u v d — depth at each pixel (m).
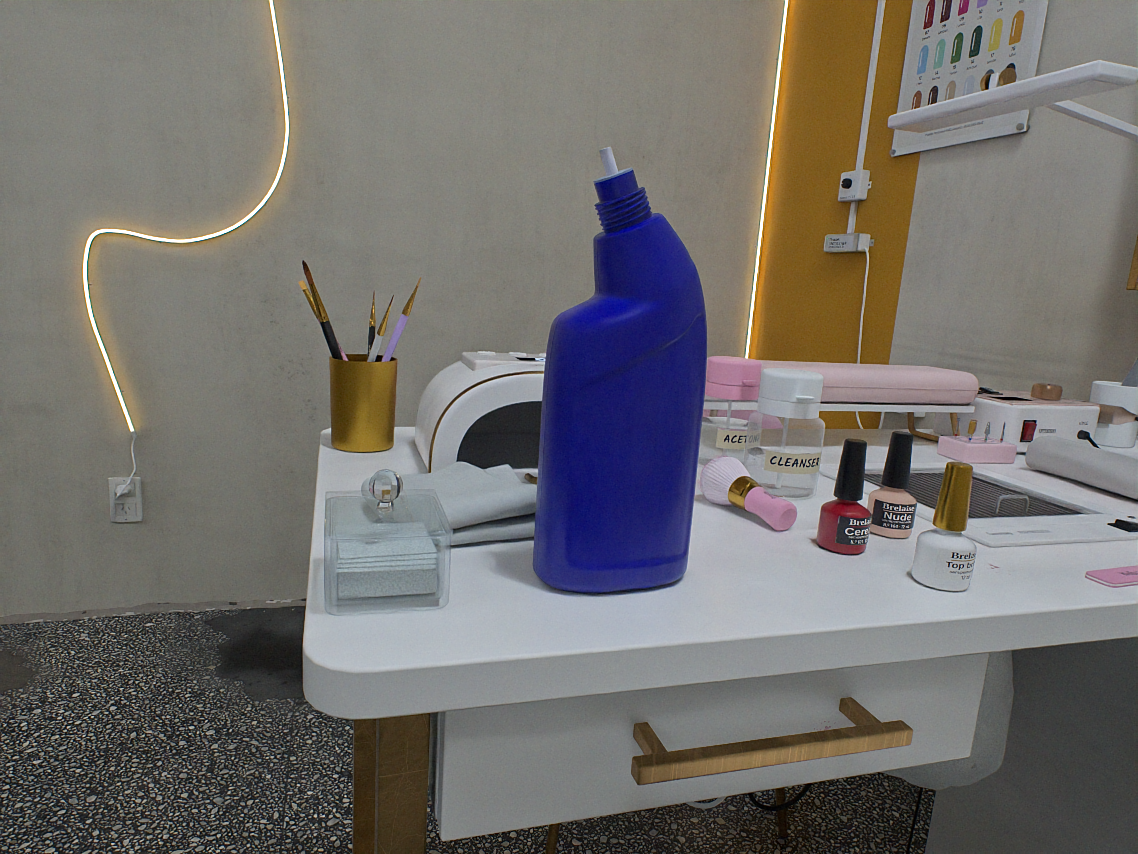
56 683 1.632
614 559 0.412
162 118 1.761
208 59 1.763
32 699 1.569
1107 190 1.262
